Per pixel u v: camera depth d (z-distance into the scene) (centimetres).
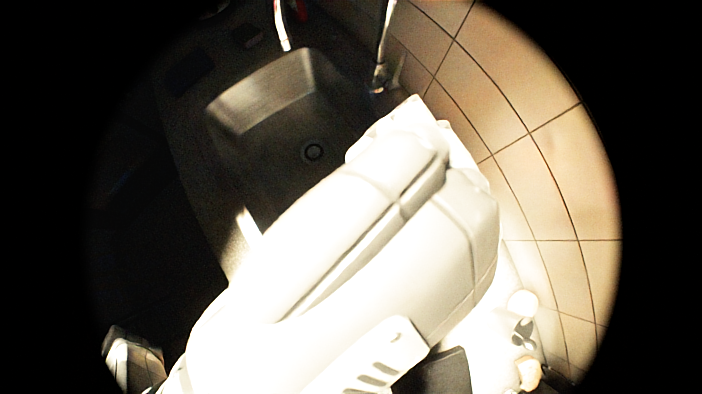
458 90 30.0
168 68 41.7
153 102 70.0
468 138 35.9
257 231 41.9
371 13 31.5
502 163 31.6
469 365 42.9
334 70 44.1
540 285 36.5
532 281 38.8
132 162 99.9
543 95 17.2
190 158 41.9
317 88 58.4
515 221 36.2
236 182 44.0
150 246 130.3
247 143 59.1
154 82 41.6
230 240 42.0
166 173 131.0
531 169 26.3
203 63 40.8
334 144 59.6
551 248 29.6
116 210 118.7
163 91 41.7
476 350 42.9
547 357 41.9
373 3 28.6
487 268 5.6
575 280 26.1
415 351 5.1
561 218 24.8
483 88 25.2
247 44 40.7
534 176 26.4
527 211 31.7
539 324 41.6
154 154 111.0
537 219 30.2
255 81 44.7
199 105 41.7
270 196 59.1
